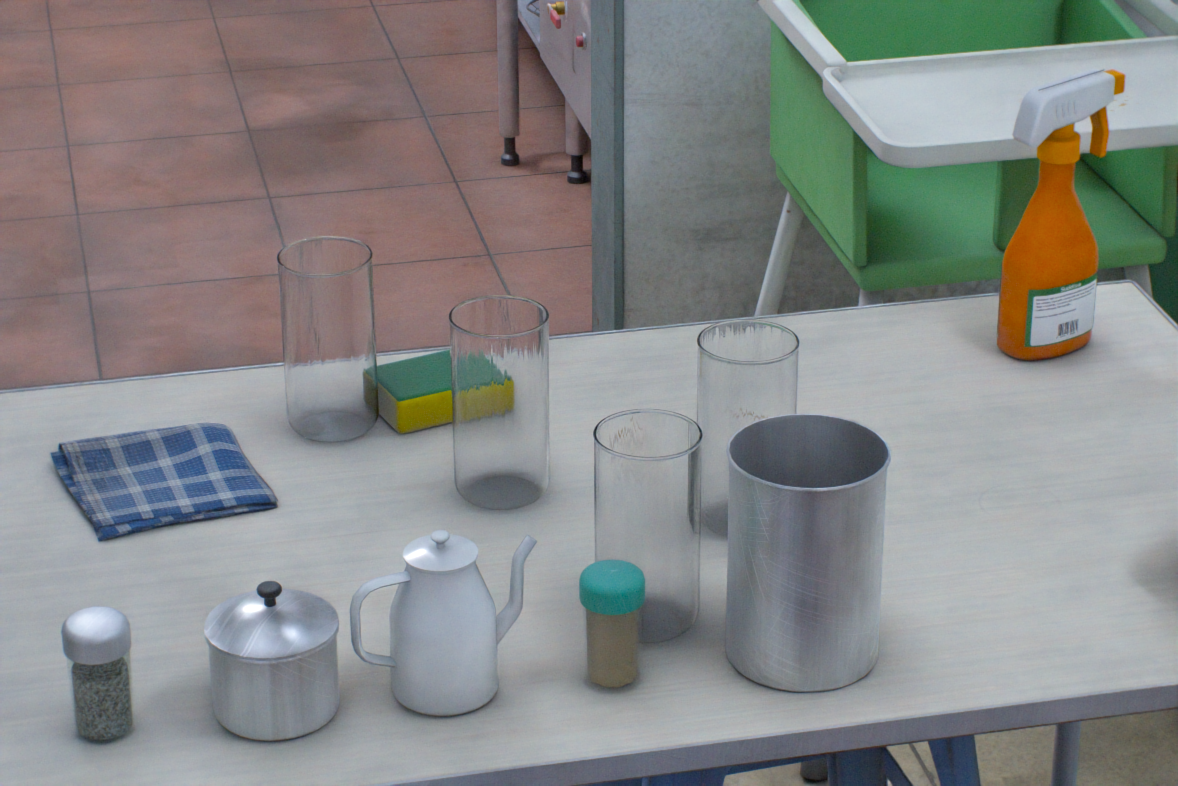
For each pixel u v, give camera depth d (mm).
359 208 4379
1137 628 1856
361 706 1776
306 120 4724
